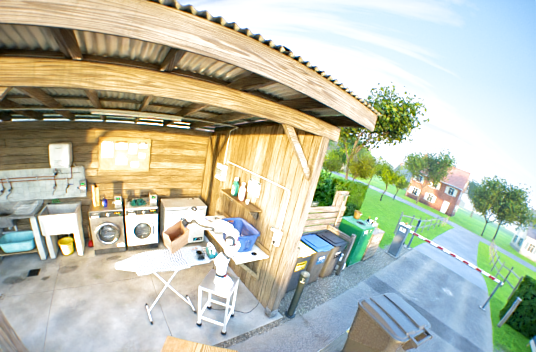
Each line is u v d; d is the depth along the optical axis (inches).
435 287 193.02
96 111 73.03
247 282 134.65
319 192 353.86
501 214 771.75
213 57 32.34
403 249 278.78
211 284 92.71
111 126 114.76
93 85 31.55
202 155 167.45
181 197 172.79
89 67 29.13
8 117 69.33
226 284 93.37
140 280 117.40
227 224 81.23
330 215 179.56
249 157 120.95
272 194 107.83
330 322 124.97
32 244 93.25
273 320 117.74
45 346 58.02
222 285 93.48
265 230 114.95
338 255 166.88
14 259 87.35
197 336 95.05
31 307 69.11
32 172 89.68
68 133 96.90
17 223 92.45
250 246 112.44
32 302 71.61
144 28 23.01
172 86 42.48
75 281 96.61
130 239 136.31
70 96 64.24
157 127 135.74
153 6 21.68
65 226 101.91
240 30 31.52
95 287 99.23
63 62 25.22
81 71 28.50
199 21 27.16
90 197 124.12
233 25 30.37
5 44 19.00
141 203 134.50
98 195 117.18
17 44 20.77
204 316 108.10
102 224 117.38
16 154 78.53
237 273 144.27
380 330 67.05
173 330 93.83
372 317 70.47
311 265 148.40
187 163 162.63
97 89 32.69
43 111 84.85
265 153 109.23
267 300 119.41
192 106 88.20
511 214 686.06
